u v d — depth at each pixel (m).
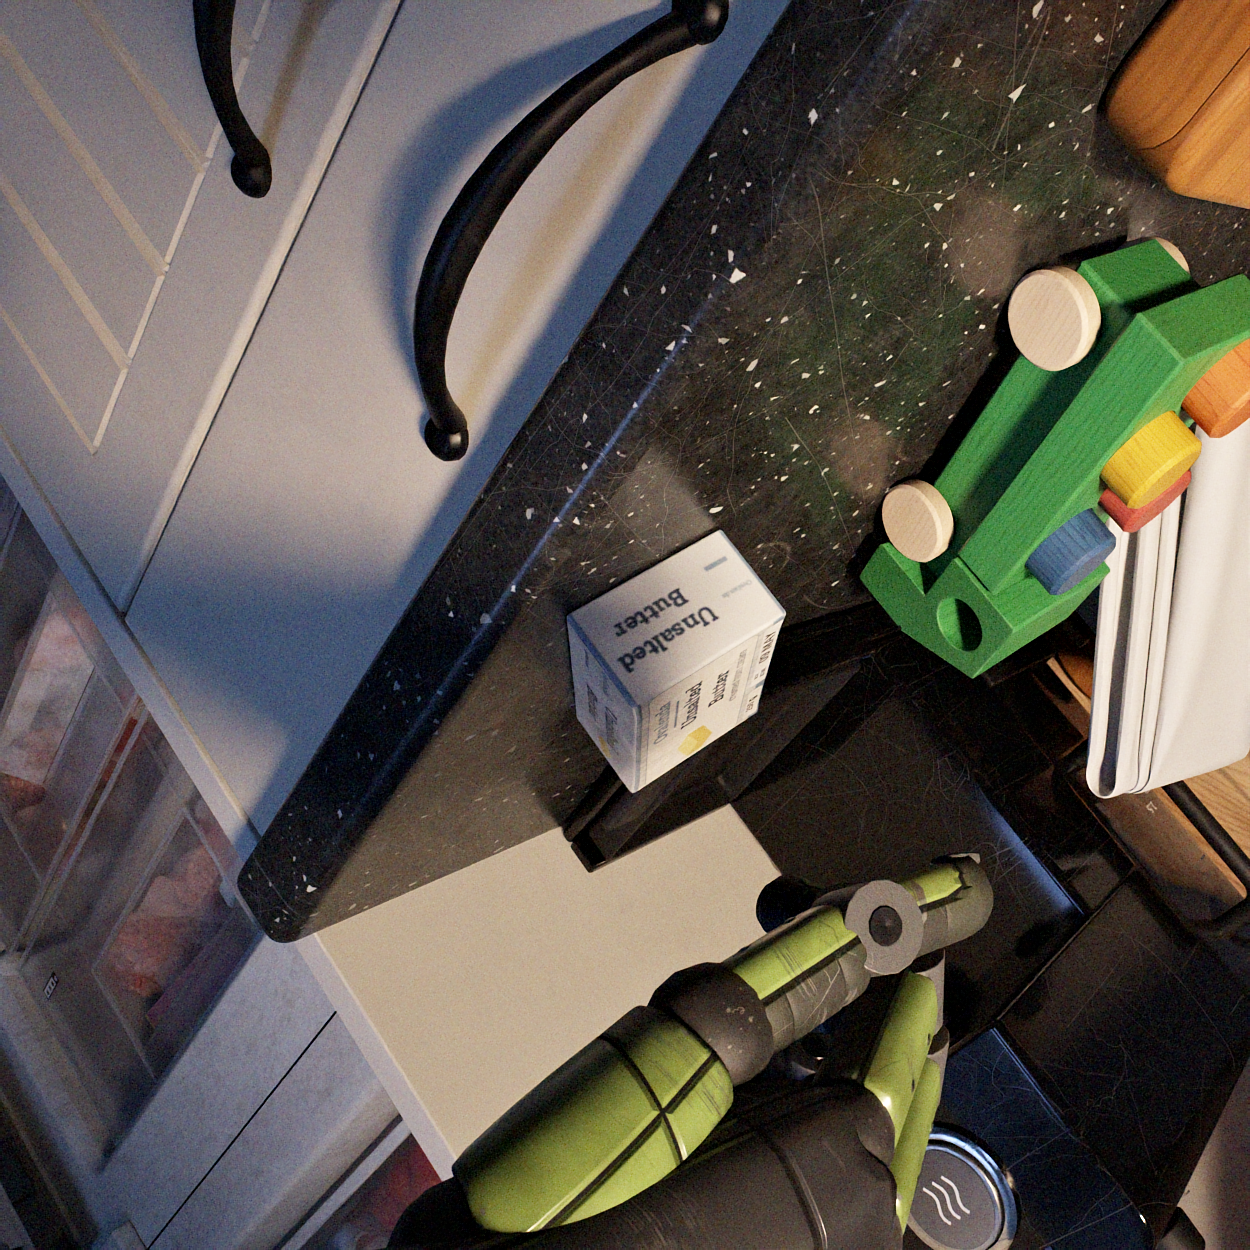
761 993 0.190
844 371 0.368
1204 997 0.566
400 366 0.386
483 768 0.439
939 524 0.477
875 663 0.587
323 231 0.394
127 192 0.446
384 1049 0.459
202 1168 0.715
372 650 0.419
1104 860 0.590
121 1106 0.836
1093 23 0.299
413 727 0.384
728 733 0.583
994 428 0.450
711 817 0.655
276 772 0.463
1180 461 0.404
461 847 0.498
